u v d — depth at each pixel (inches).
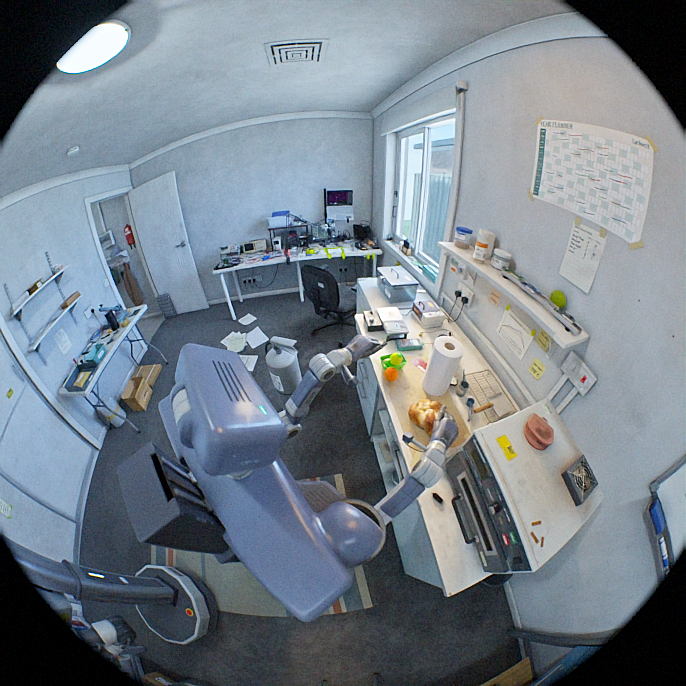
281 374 52.44
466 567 14.96
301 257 92.21
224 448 6.60
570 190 15.50
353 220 108.18
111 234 73.46
